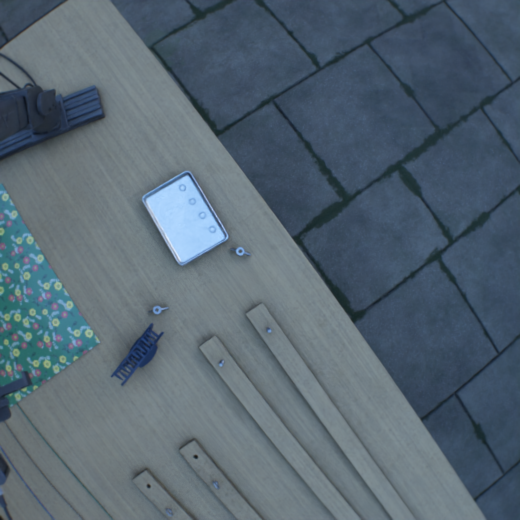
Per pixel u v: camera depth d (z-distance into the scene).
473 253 1.615
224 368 0.744
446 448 1.570
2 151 0.759
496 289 1.607
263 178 1.630
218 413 0.753
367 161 1.635
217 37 1.664
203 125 0.783
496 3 1.687
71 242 0.770
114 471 0.745
